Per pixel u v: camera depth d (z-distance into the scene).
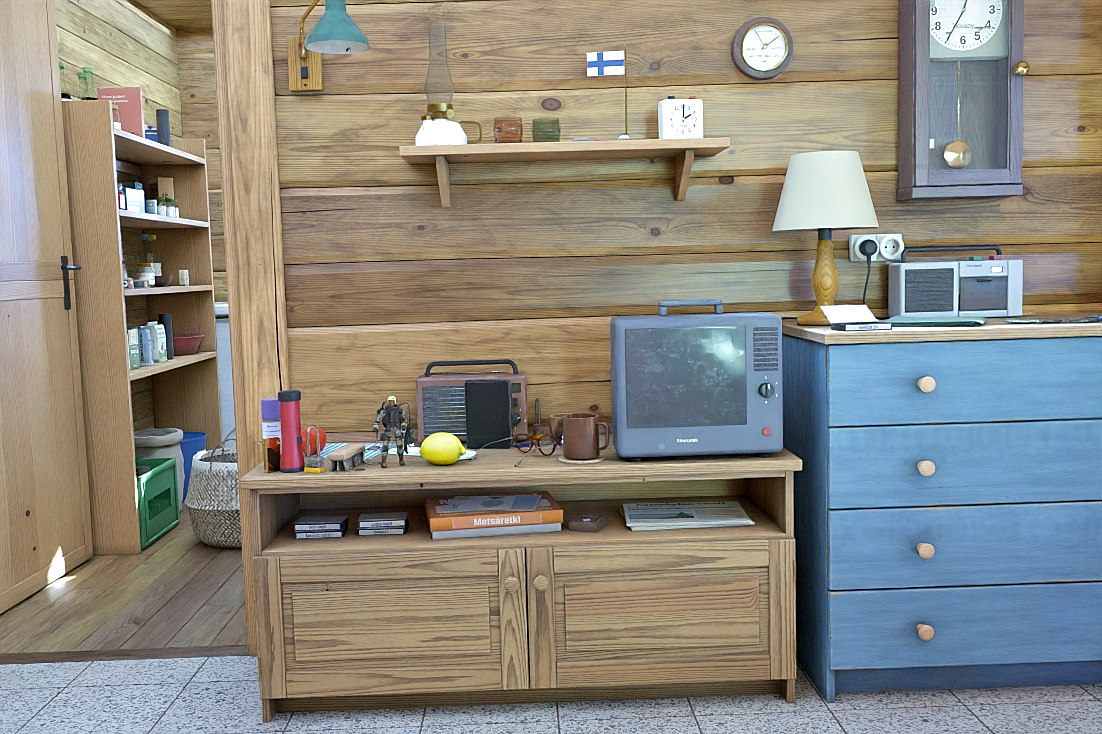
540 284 2.693
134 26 4.797
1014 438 2.302
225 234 2.662
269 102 2.616
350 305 2.686
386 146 2.651
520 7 2.632
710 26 2.645
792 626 2.339
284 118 2.639
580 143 2.459
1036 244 2.724
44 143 3.504
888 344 2.276
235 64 2.606
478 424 2.543
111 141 3.691
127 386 3.770
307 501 2.718
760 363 2.294
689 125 2.528
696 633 2.337
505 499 2.522
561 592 2.326
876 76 2.673
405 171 2.658
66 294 3.620
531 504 2.461
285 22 2.620
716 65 2.654
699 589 2.328
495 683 2.334
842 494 2.304
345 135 2.647
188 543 3.960
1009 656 2.347
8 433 3.225
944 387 2.287
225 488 3.785
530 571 2.313
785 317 2.689
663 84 2.663
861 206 2.438
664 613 2.331
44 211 3.491
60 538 3.539
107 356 3.759
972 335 2.266
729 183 2.684
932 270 2.593
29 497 3.341
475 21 2.631
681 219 2.688
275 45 2.625
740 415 2.302
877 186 2.694
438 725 2.313
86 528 3.727
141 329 4.144
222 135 2.639
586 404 2.724
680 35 2.645
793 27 2.650
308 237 2.668
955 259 2.714
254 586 2.298
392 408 2.334
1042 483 2.312
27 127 3.394
